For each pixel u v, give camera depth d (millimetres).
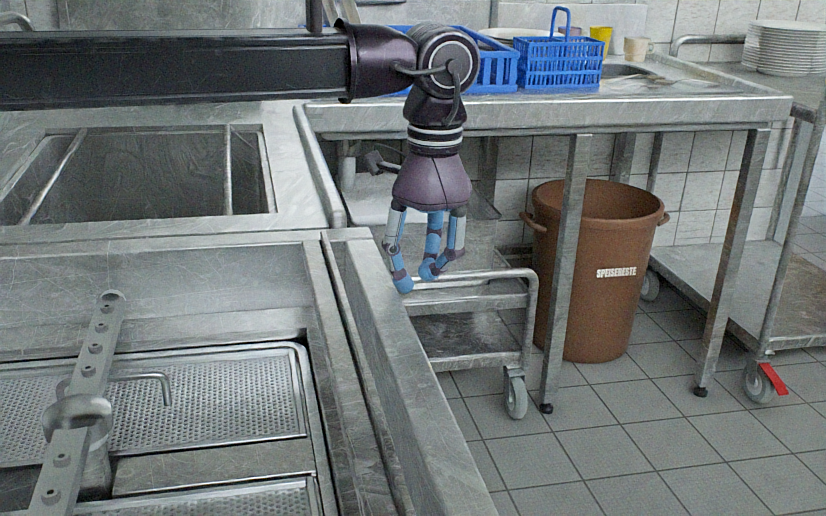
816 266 2672
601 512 1796
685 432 2092
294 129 1502
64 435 670
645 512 1801
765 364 2191
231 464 760
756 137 1924
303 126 1440
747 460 1989
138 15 2120
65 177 1487
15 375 896
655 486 1886
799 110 1955
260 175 1477
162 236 993
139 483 731
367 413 649
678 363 2422
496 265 2173
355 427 630
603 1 2434
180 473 745
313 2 714
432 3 2278
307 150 1313
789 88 2161
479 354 2054
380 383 789
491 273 1923
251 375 920
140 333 952
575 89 1953
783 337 2193
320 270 907
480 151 2556
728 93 1993
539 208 2287
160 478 738
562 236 1933
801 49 2276
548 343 2068
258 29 733
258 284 1005
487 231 1971
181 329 964
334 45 719
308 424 837
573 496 1844
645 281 2794
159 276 971
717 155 2759
